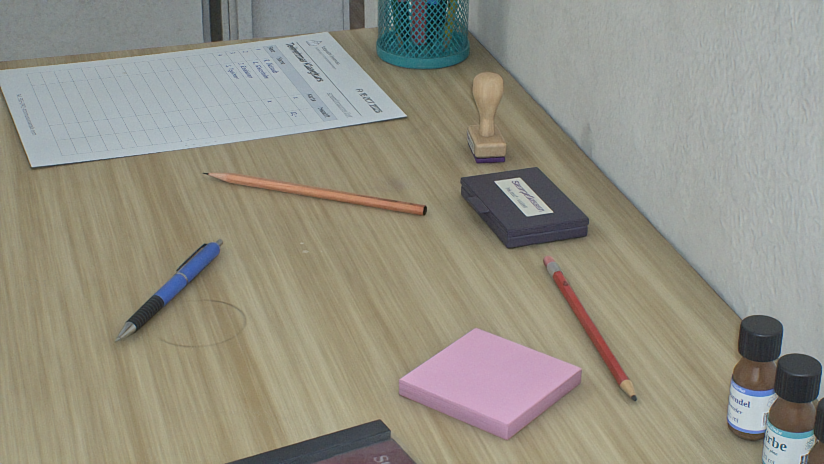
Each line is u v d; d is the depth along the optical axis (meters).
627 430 0.907
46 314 1.019
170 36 2.789
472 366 0.947
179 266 1.056
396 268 1.076
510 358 0.955
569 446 0.893
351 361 0.971
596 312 1.026
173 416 0.917
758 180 0.989
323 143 1.259
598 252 1.099
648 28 1.119
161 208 1.155
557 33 1.289
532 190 1.152
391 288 1.052
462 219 1.142
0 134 1.270
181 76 1.383
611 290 1.052
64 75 1.381
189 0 2.769
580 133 1.267
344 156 1.237
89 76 1.380
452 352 0.961
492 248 1.103
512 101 1.338
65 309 1.025
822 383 0.942
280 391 0.941
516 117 1.308
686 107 1.075
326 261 1.085
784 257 0.968
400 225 1.133
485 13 1.458
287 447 0.872
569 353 0.981
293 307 1.029
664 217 1.131
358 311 1.025
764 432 0.894
